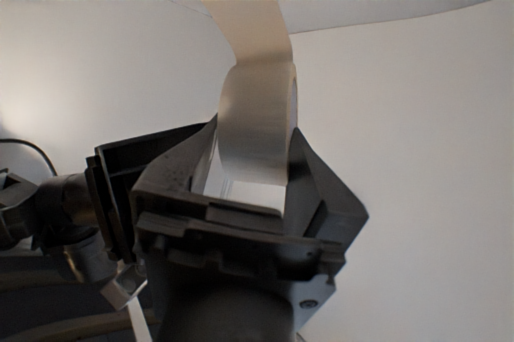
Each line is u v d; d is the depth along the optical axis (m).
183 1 0.814
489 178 0.360
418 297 0.407
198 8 0.854
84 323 1.377
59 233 0.240
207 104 0.969
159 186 0.095
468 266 0.365
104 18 0.736
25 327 1.359
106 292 0.180
